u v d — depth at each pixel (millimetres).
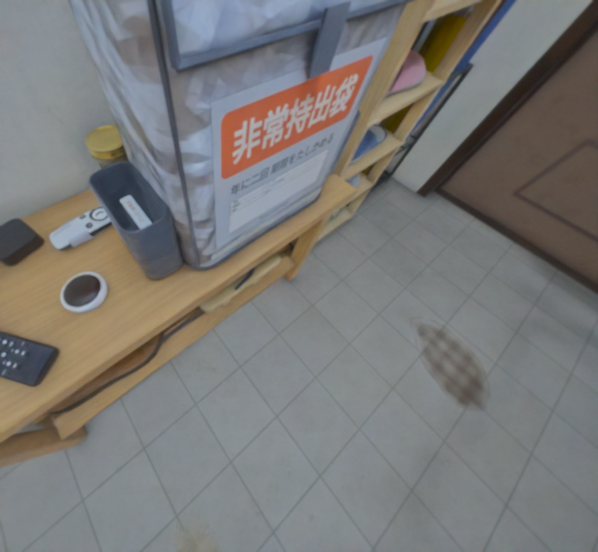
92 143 410
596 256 880
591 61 698
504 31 721
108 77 229
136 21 146
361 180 875
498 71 768
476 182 1038
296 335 793
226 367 738
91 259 424
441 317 838
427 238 1009
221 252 393
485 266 948
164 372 726
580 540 572
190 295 396
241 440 649
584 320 848
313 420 676
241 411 682
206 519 571
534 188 914
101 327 366
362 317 830
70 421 555
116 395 584
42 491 587
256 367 740
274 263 724
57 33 330
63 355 344
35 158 415
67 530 556
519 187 944
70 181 478
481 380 741
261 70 201
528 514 592
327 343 783
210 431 657
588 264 905
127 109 233
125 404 682
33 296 387
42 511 570
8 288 392
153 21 142
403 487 611
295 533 564
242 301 713
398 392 718
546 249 974
